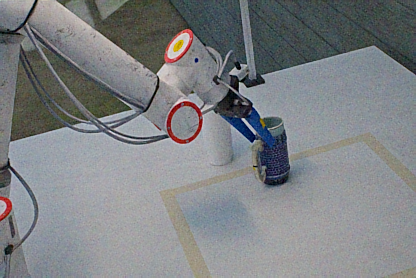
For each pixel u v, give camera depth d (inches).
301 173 78.28
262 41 167.23
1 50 63.40
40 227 77.58
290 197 74.70
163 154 86.92
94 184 83.50
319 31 130.34
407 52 99.29
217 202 76.12
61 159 90.09
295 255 66.51
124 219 76.25
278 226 70.75
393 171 75.70
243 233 70.71
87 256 71.67
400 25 99.71
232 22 191.16
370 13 108.23
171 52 69.62
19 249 63.21
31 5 58.29
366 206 71.20
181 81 68.86
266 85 98.76
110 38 255.82
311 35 134.78
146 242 72.07
